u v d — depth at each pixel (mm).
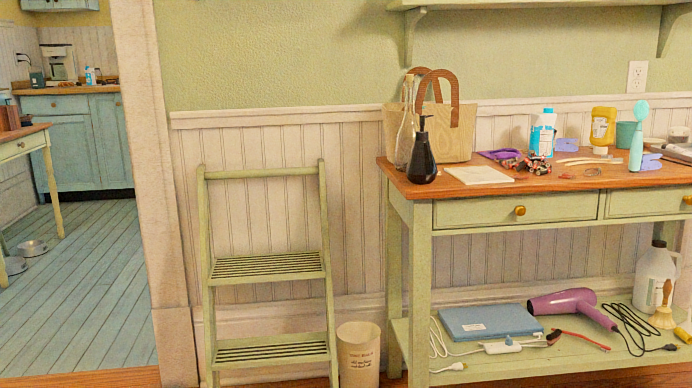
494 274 1950
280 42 1647
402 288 1923
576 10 1724
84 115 4129
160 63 1620
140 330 2305
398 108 1690
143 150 1674
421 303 1441
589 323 1782
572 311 1822
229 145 1715
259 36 1636
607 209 1433
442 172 1506
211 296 1686
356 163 1778
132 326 2339
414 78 1724
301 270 1674
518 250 1935
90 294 2664
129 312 2468
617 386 1840
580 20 1735
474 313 1821
